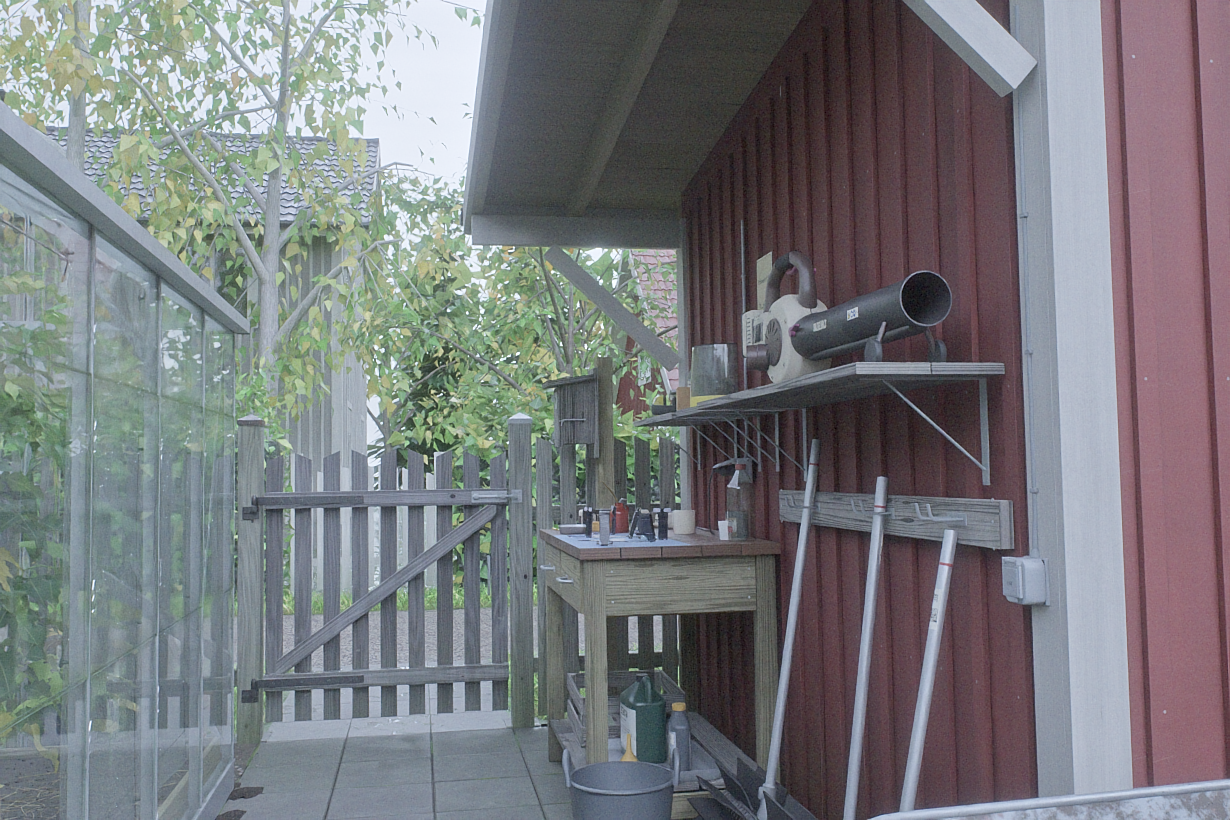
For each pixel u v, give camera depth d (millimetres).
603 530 3226
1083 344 1881
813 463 2940
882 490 2483
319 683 4544
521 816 3481
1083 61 1914
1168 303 1940
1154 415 1904
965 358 2198
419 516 4705
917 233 2441
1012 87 1913
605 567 3201
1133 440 1912
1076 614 1849
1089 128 1908
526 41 3258
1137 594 1896
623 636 4787
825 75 2962
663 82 3562
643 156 4193
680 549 3221
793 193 3244
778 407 3063
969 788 2223
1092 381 1880
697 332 4303
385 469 4691
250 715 4492
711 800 3119
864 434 2737
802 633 3172
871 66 2660
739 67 3472
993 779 2127
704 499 4230
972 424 2171
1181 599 1910
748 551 3257
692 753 3595
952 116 2279
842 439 2879
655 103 3720
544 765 4080
